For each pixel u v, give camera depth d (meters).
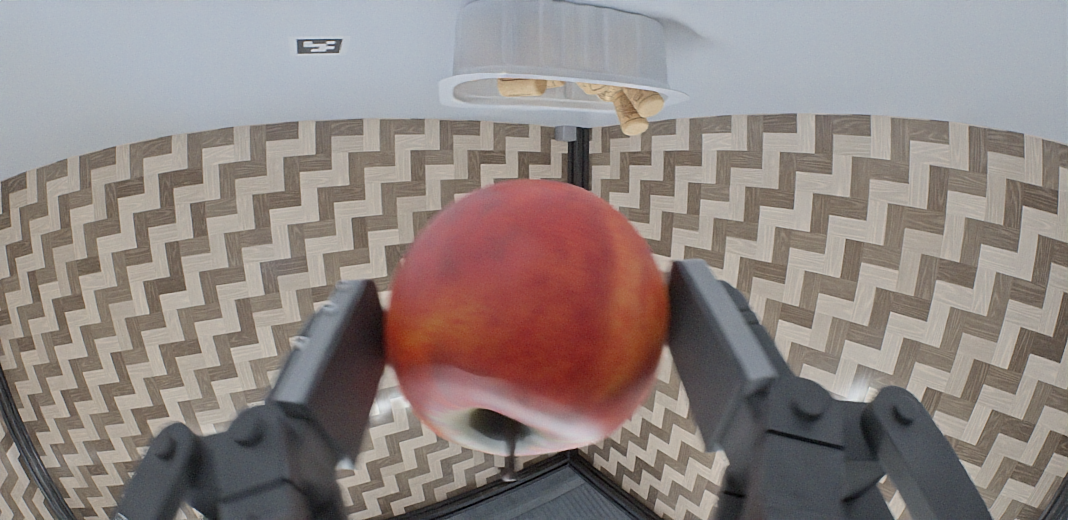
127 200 0.416
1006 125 0.206
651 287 0.071
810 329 0.535
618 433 0.978
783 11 0.190
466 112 0.680
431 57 0.342
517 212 0.070
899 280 0.401
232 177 0.536
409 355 0.066
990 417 0.263
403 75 0.398
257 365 0.620
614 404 0.065
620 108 0.312
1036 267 0.207
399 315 0.069
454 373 0.062
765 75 0.344
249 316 0.599
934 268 0.352
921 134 0.337
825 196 0.487
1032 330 0.213
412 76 0.406
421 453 0.873
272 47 0.241
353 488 0.781
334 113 0.569
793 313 0.560
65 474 0.318
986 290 0.281
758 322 0.068
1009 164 0.226
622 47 0.241
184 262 0.508
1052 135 0.144
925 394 0.364
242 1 0.154
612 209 0.080
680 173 0.717
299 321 0.660
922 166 0.346
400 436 0.832
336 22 0.224
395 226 0.739
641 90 0.279
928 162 0.337
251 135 0.540
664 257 0.785
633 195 0.831
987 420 0.267
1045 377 0.185
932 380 0.356
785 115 0.515
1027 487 0.173
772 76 0.342
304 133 0.597
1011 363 0.241
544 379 0.059
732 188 0.628
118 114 0.252
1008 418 0.234
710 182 0.664
